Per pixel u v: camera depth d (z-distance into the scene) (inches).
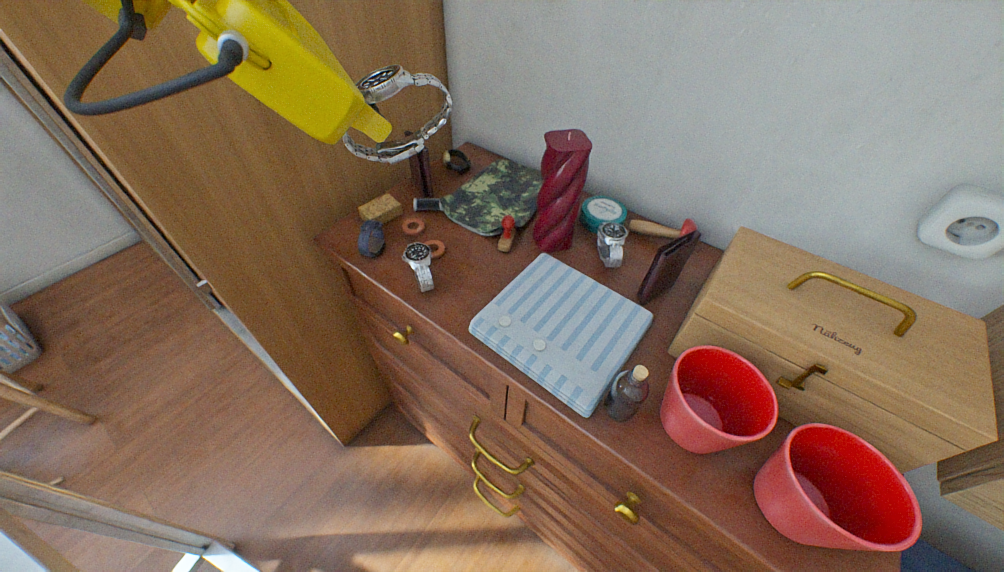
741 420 17.76
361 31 26.03
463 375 27.39
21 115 56.82
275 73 7.50
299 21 11.91
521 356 20.80
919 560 24.93
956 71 16.49
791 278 19.08
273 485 47.21
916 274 21.53
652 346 22.26
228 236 25.27
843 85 18.91
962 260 19.97
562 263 25.45
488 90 32.54
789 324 17.24
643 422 19.32
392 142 13.19
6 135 56.56
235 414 53.01
